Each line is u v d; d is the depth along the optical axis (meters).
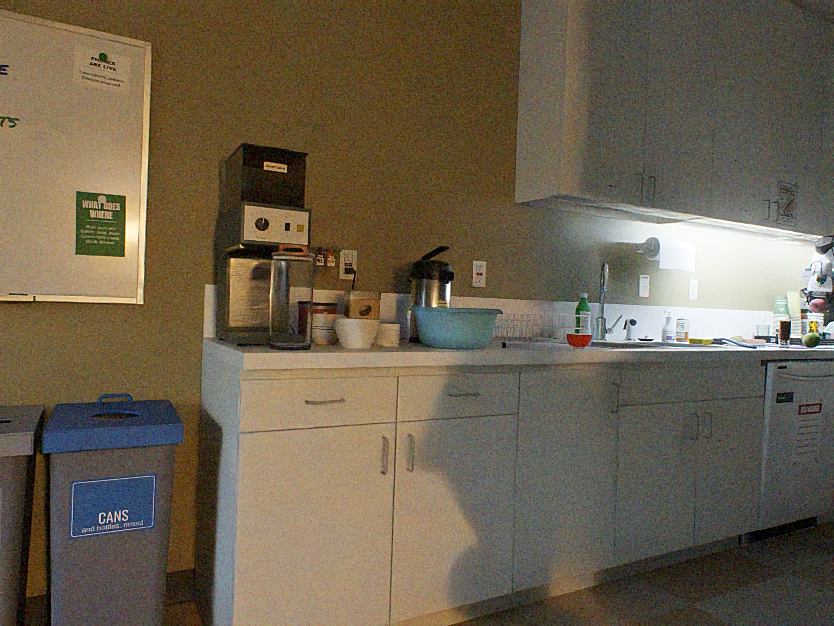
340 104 2.264
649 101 2.657
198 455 2.038
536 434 1.969
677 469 2.322
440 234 2.494
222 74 2.051
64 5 1.820
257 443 1.517
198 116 2.016
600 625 1.960
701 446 2.391
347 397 1.636
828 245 2.888
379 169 2.350
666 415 2.284
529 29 2.623
